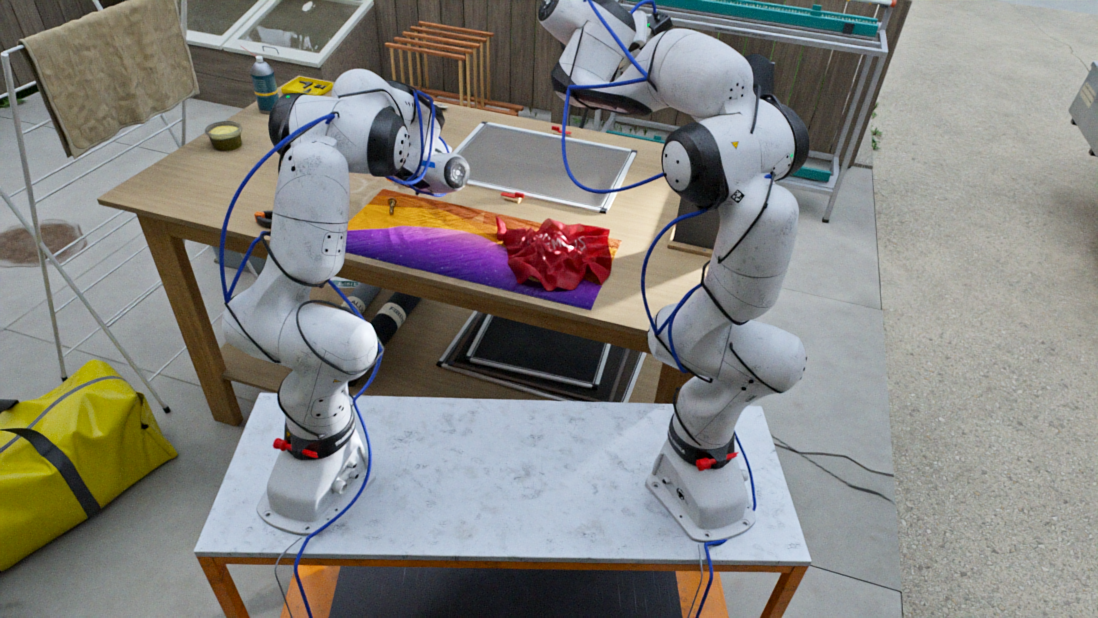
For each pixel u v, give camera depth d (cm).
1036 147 438.9
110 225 319.9
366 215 179.0
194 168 192.4
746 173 96.2
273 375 221.5
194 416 237.6
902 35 595.7
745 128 95.7
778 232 95.8
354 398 127.7
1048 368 280.3
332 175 104.3
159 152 373.5
